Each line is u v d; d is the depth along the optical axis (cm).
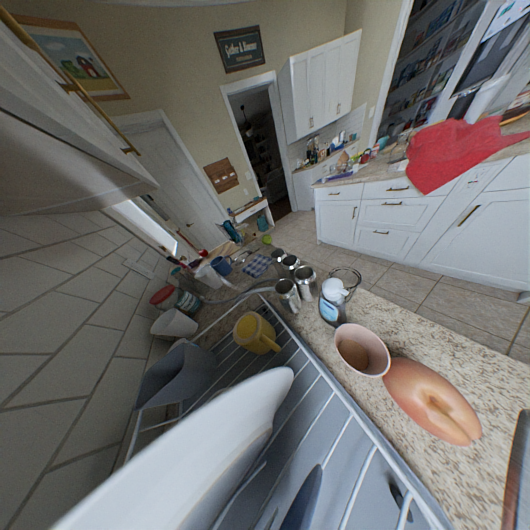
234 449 10.2
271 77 201.2
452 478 17.1
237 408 10.3
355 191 113.9
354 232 139.3
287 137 246.1
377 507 17.0
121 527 7.2
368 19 217.6
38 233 36.5
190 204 216.3
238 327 27.3
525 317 84.1
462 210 79.5
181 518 8.0
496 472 16.9
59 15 122.6
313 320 34.3
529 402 19.1
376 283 124.9
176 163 188.0
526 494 16.0
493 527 15.6
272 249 69.2
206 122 180.8
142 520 7.5
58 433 20.7
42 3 119.6
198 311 52.9
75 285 33.6
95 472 21.1
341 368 25.8
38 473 18.7
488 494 16.4
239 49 174.6
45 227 38.9
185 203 212.2
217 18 159.3
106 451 22.5
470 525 15.8
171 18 144.8
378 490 17.4
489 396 19.8
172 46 149.2
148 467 7.0
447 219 85.4
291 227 282.7
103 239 52.1
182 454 8.1
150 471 7.1
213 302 52.0
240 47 174.5
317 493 10.7
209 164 199.0
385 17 208.1
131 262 54.4
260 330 25.3
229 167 215.1
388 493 17.2
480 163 68.3
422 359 23.5
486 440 18.0
